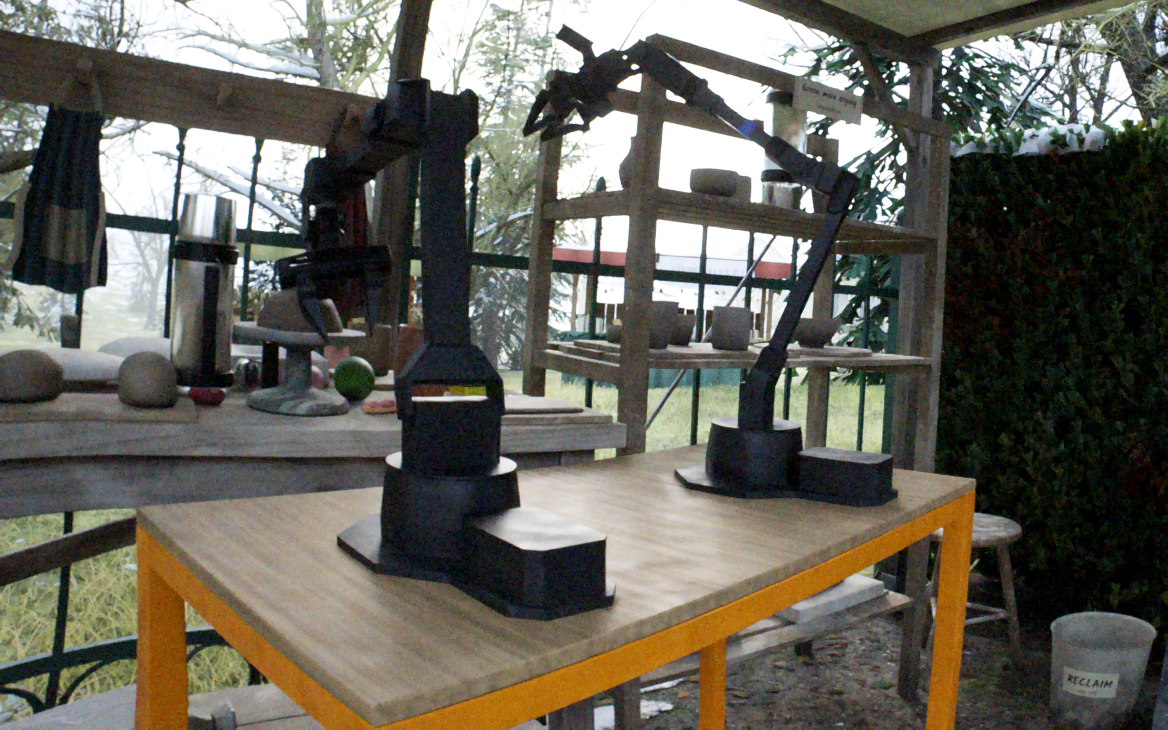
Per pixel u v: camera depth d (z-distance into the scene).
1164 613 2.321
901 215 3.039
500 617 0.561
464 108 0.790
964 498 1.197
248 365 1.125
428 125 0.753
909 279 2.840
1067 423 2.845
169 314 1.369
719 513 0.952
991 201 2.882
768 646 1.734
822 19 2.531
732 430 1.096
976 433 2.860
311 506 0.749
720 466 1.096
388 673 0.433
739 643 1.739
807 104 1.841
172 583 0.563
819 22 2.521
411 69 1.629
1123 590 2.413
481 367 0.740
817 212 2.014
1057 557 2.558
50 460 0.709
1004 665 2.313
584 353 1.701
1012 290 2.812
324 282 0.945
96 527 1.093
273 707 1.166
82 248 1.113
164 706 0.598
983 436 2.875
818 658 2.348
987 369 2.841
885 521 0.963
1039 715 1.969
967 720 1.951
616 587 0.664
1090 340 2.593
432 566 0.623
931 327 2.172
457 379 0.717
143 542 0.603
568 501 0.939
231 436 0.836
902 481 1.199
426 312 0.724
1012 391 2.801
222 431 0.828
